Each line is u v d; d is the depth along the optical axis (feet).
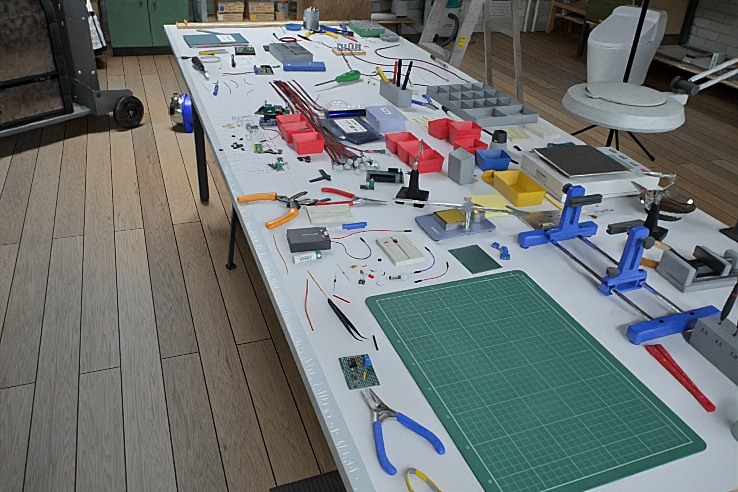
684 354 2.865
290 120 5.101
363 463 2.230
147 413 5.605
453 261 3.457
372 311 3.000
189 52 7.020
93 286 7.229
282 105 5.605
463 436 2.353
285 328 2.908
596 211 4.075
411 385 2.589
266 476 5.093
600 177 4.225
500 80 15.871
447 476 2.202
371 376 2.608
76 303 6.934
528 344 2.848
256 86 6.055
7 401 5.636
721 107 14.892
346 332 2.866
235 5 16.665
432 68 7.007
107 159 10.326
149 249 7.989
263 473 5.116
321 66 6.625
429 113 5.641
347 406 2.467
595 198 3.437
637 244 3.115
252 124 5.144
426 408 2.481
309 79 6.362
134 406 5.669
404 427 2.388
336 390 2.540
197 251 8.012
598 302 3.190
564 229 3.582
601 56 14.328
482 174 4.421
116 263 7.669
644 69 15.540
